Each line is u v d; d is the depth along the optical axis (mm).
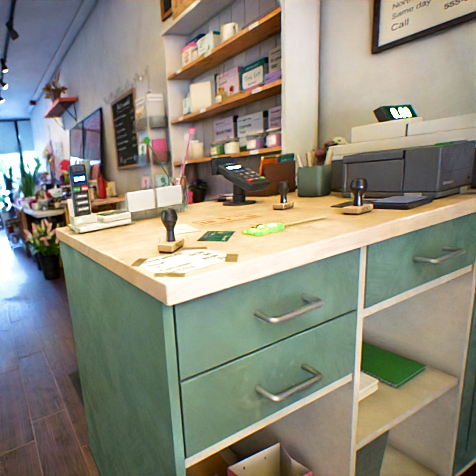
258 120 1595
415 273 622
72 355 1844
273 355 496
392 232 535
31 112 7566
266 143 1445
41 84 5621
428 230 618
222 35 1583
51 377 1660
